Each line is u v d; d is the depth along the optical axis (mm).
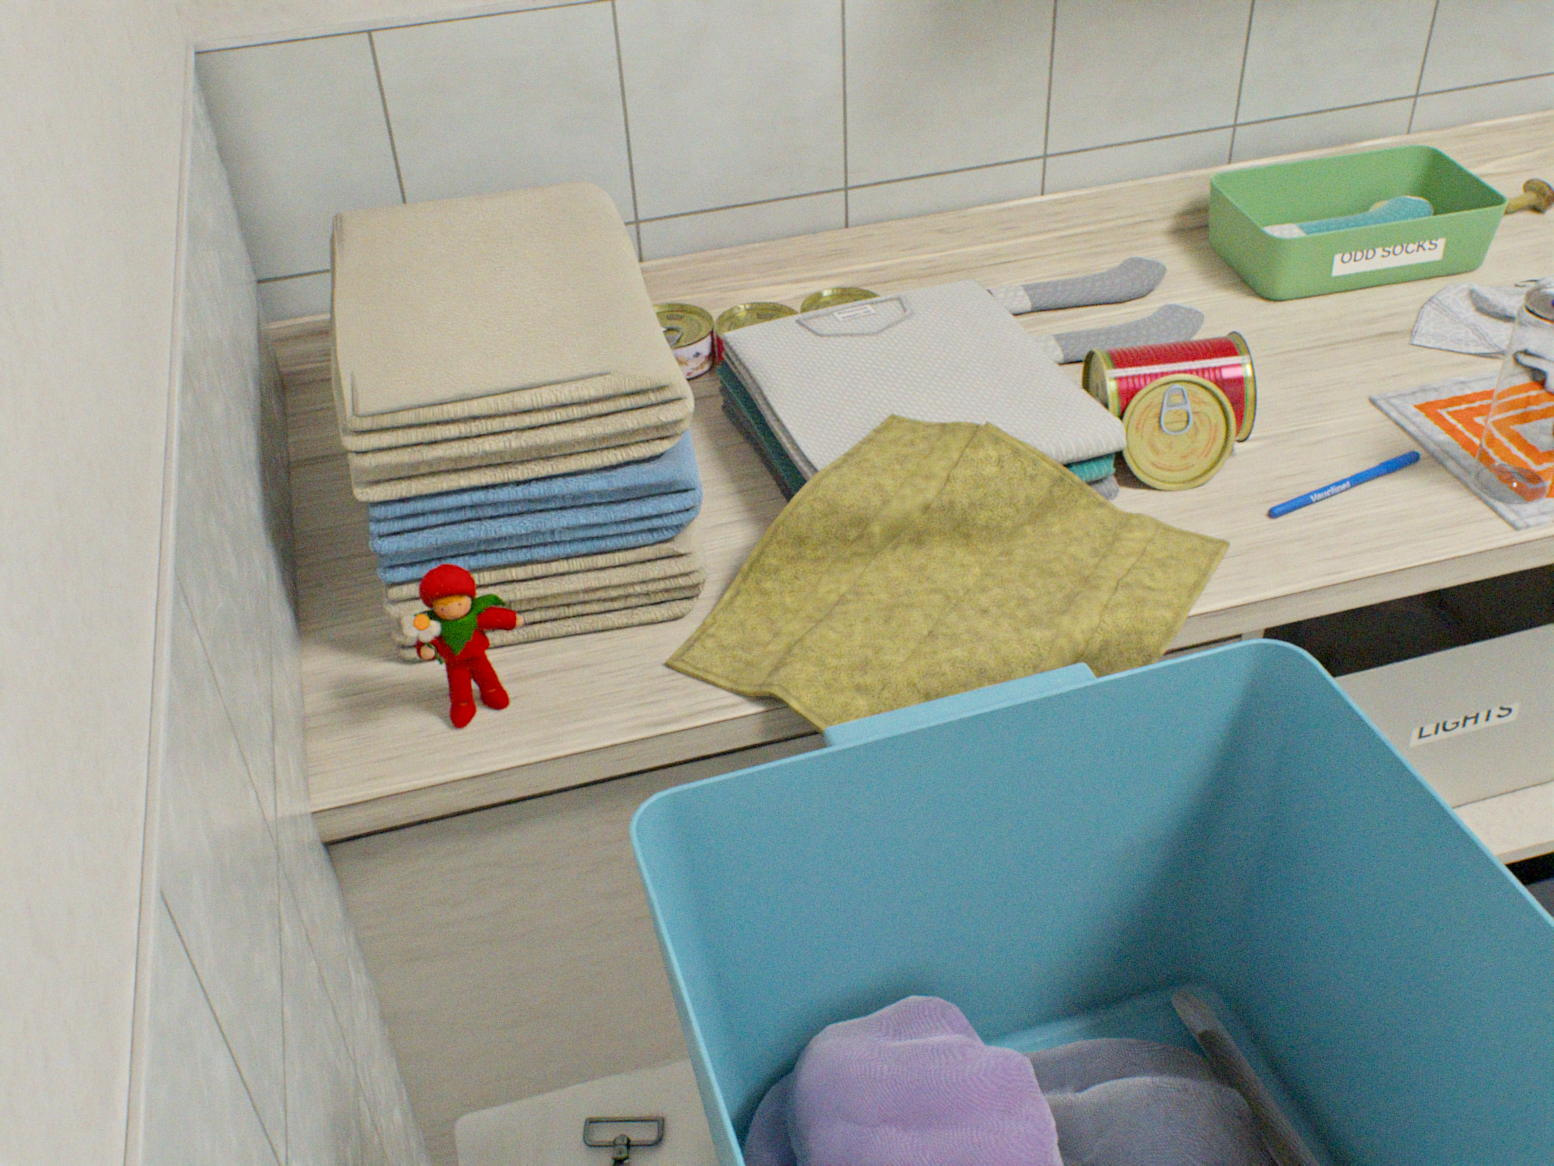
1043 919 848
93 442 617
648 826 718
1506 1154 691
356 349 1045
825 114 1407
